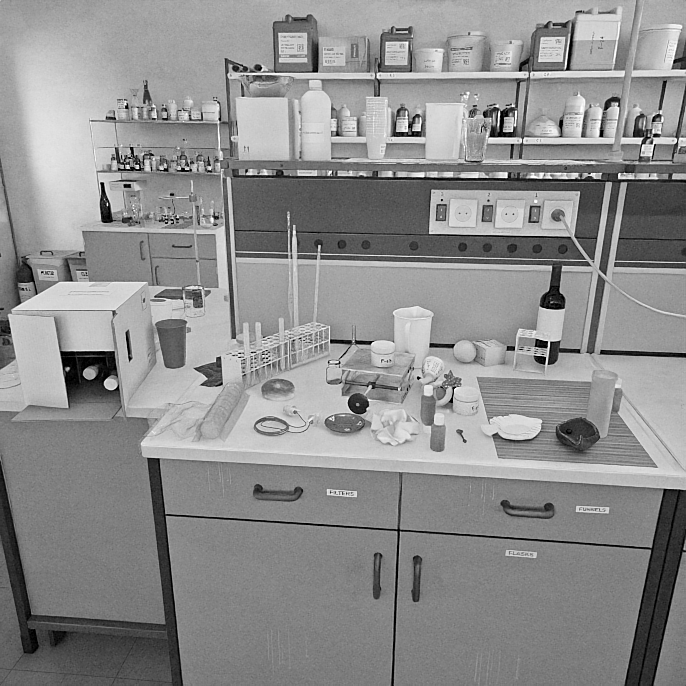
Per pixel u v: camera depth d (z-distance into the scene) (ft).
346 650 5.132
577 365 6.169
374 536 4.724
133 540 5.894
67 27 15.585
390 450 4.497
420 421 4.951
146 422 5.439
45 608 6.295
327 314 6.658
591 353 6.495
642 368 6.104
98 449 5.586
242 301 6.707
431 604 4.884
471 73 13.660
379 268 6.428
